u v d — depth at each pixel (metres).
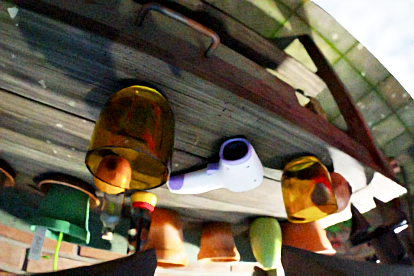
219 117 0.263
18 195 0.440
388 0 0.139
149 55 0.198
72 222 0.341
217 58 0.312
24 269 0.411
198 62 0.278
